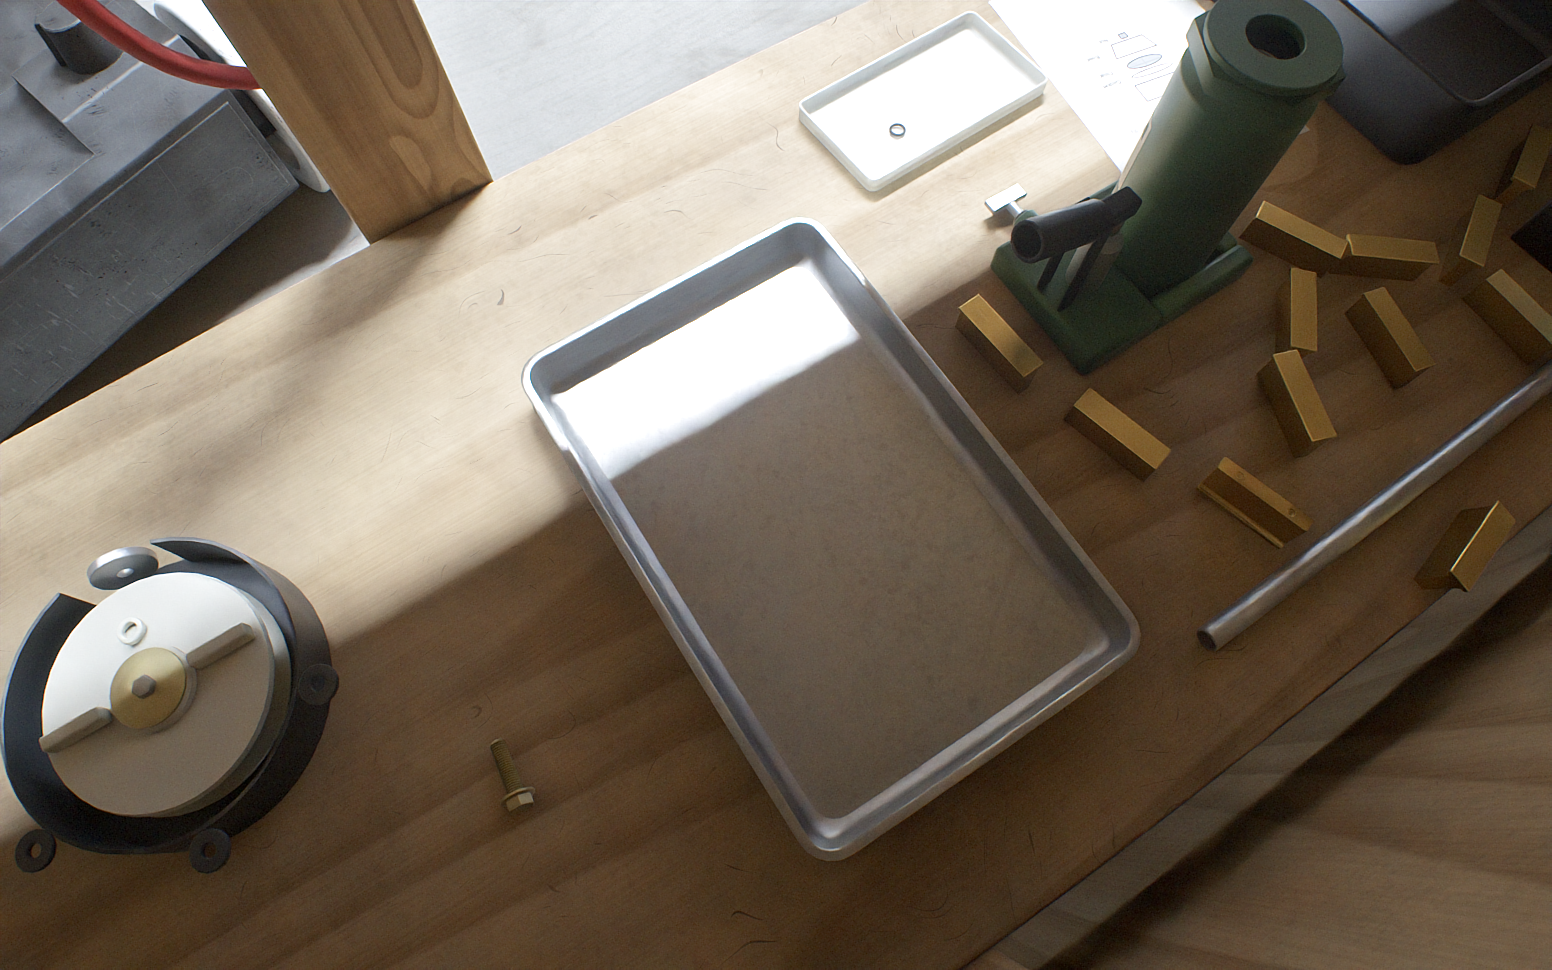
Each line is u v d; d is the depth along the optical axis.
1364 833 0.377
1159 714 0.444
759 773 0.410
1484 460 0.489
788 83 0.597
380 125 0.492
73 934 0.414
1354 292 0.531
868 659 0.453
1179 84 0.407
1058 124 0.581
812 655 0.455
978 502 0.482
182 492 0.498
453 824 0.432
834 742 0.439
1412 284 0.532
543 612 0.470
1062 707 0.418
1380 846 0.355
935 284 0.537
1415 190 0.558
